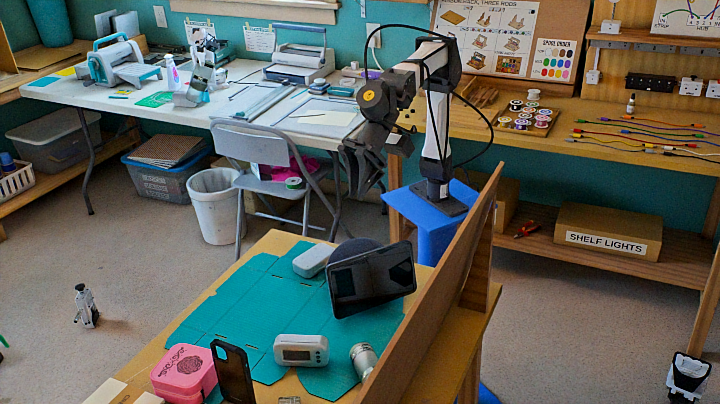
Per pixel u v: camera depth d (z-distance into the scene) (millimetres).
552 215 2776
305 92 2795
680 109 2280
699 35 2062
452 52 1454
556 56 2424
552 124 2216
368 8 2841
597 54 2310
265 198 2994
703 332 2217
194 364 1200
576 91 2489
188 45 3422
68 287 2841
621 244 2466
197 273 2887
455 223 1643
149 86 2960
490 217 1241
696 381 1956
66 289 2829
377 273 1347
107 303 2727
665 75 2247
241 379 1124
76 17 3698
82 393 2283
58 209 3466
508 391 2196
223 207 2961
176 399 1175
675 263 2435
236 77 3017
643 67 2266
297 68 2922
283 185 2641
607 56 2302
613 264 2447
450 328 1333
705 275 2363
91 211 3390
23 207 3504
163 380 1168
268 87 2826
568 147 2061
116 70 2969
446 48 1463
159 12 3391
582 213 2594
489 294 1425
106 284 2847
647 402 2129
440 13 2612
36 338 2553
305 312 1395
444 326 1339
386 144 1392
